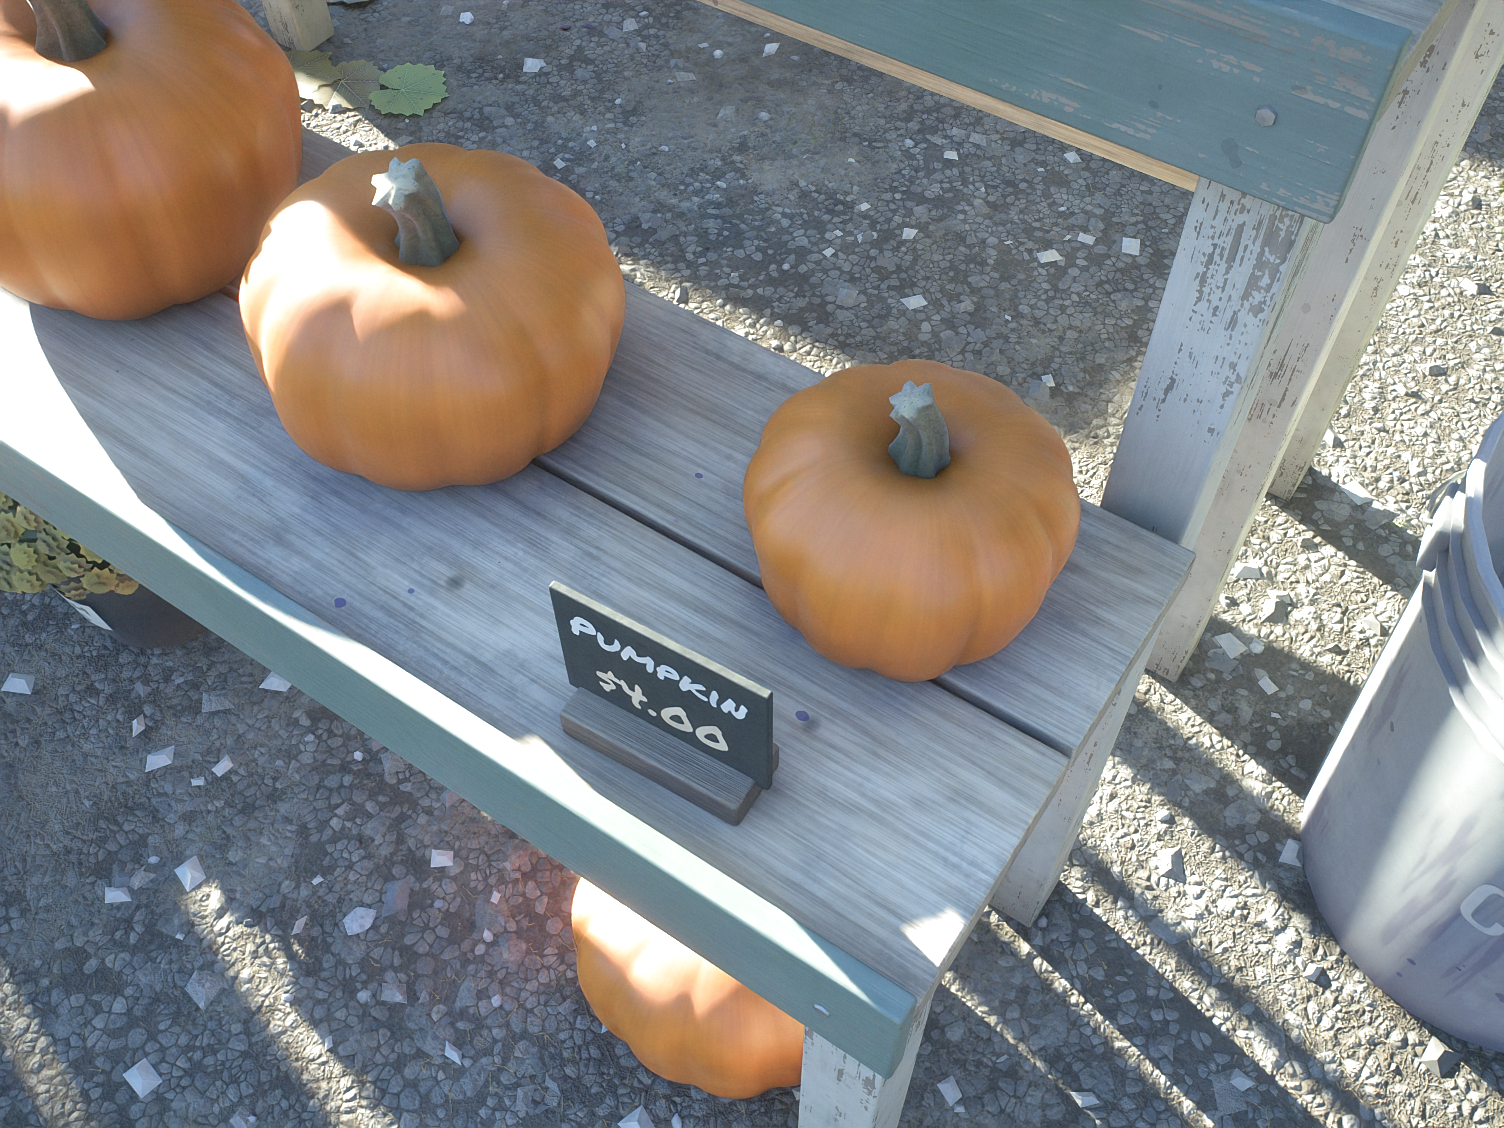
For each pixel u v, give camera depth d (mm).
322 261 554
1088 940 973
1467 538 725
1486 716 734
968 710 552
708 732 508
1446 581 762
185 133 617
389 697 546
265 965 968
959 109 1519
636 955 841
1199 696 1087
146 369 666
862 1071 603
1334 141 426
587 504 615
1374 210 724
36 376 664
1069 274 1366
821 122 1508
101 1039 940
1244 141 443
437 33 1611
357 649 555
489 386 548
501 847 1018
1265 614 1129
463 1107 912
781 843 520
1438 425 1247
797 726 549
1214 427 562
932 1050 930
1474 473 744
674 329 678
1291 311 796
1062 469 530
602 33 1607
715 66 1569
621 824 510
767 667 565
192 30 635
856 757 541
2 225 614
